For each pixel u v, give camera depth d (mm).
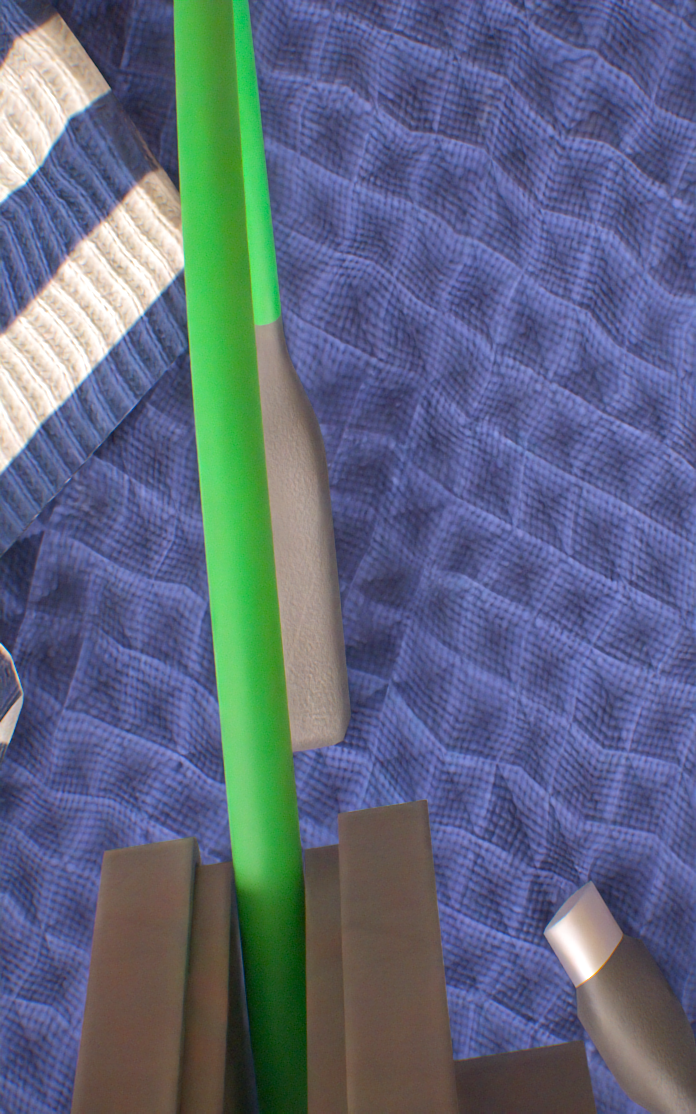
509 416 309
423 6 309
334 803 308
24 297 300
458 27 309
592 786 309
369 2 308
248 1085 145
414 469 308
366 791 308
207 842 307
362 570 308
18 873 306
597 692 309
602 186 309
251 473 149
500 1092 140
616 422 309
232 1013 139
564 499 309
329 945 140
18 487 302
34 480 302
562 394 309
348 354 308
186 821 307
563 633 309
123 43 307
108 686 307
